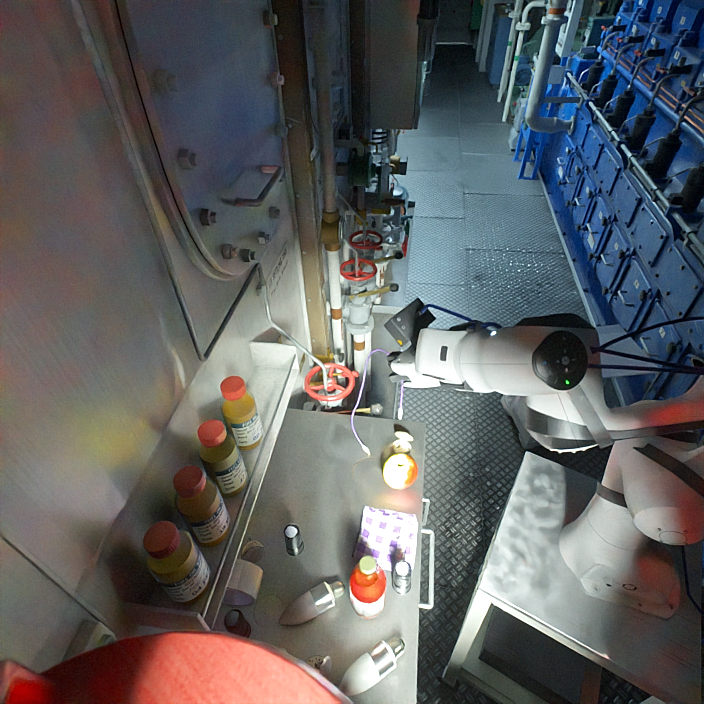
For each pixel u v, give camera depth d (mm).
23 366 428
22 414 431
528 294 3028
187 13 603
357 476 1059
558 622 910
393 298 3026
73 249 475
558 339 520
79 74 468
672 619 913
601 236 2925
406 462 1003
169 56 569
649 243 2175
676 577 960
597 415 575
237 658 313
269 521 984
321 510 1000
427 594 1691
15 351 418
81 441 511
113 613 601
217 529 714
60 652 513
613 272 2690
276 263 1140
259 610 859
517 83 5434
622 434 581
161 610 611
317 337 1540
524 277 3173
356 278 1630
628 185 2455
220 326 822
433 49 1721
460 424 2255
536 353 520
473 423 2258
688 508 676
